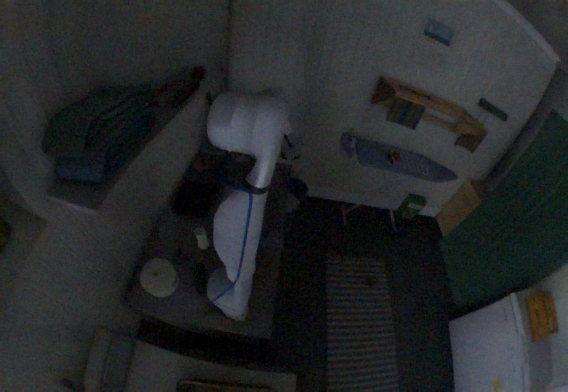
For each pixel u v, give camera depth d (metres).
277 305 1.593
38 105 0.231
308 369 1.277
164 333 0.820
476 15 0.803
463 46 1.031
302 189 2.249
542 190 0.918
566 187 0.686
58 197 0.311
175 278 0.728
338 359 1.339
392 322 1.570
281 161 2.123
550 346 0.579
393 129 1.715
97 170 0.333
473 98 1.323
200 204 1.019
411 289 1.808
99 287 0.522
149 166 0.794
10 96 0.145
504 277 1.170
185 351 0.765
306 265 1.869
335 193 2.383
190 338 1.297
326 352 1.377
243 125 0.259
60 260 0.359
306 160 2.086
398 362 1.331
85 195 0.332
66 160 0.319
